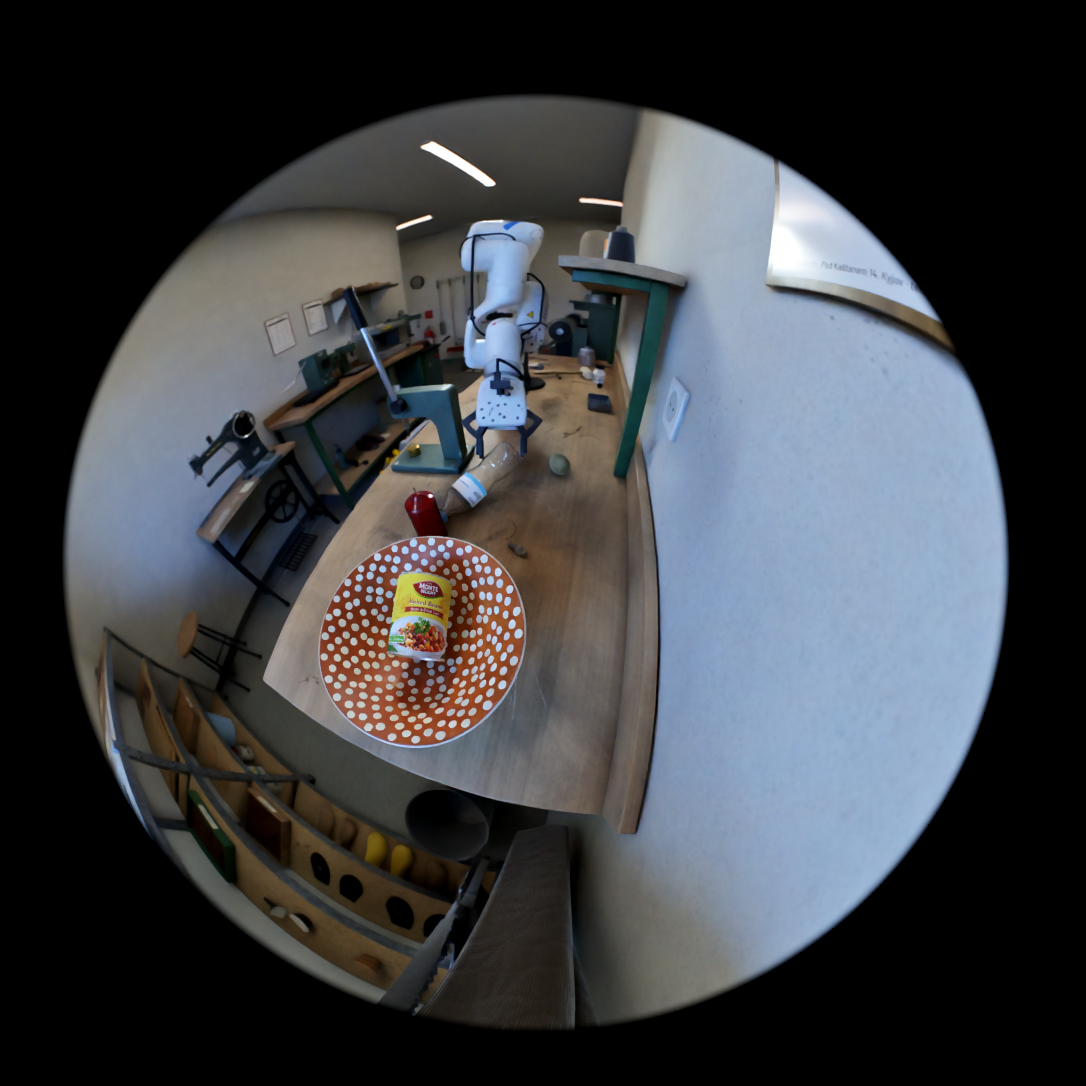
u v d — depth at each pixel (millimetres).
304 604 400
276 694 994
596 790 262
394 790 833
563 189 774
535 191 836
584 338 1323
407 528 505
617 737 295
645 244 406
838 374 55
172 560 573
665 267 295
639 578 375
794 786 58
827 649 74
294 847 300
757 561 149
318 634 370
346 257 868
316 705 301
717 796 109
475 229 267
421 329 3284
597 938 84
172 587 574
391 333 1767
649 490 469
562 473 579
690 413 284
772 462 134
